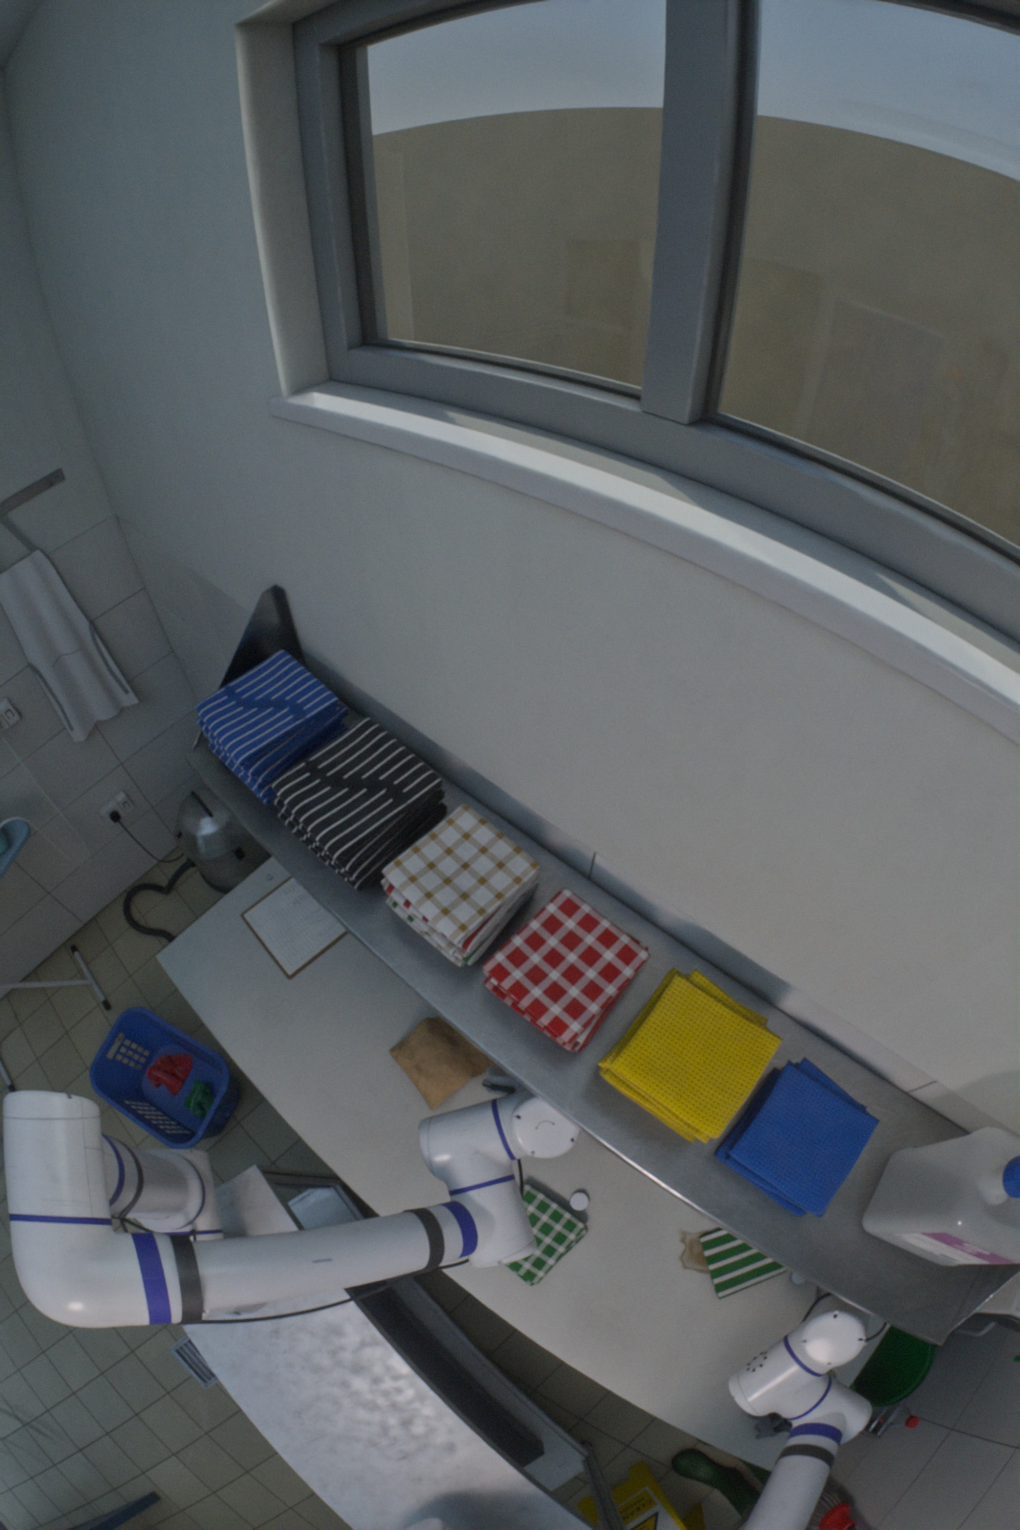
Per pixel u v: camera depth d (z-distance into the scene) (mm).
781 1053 726
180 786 2443
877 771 455
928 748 406
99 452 1403
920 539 382
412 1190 1025
